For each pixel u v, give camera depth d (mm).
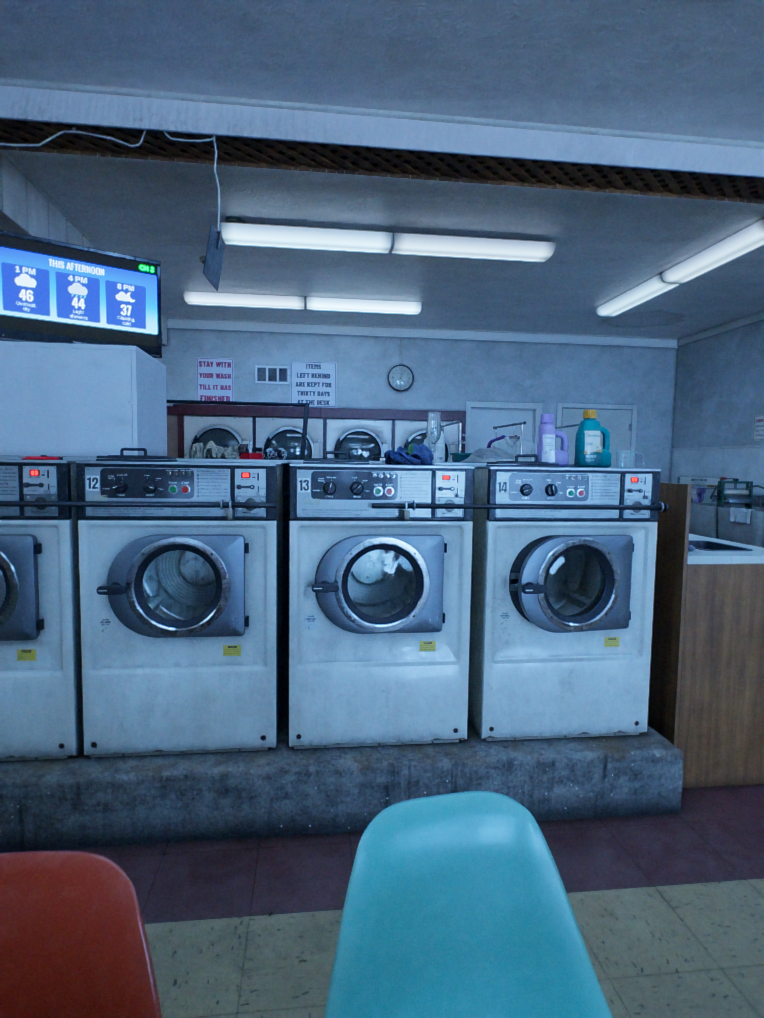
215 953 1579
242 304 6238
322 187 3739
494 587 2238
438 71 2617
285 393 7453
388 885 796
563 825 2162
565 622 2207
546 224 4263
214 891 1806
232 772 2042
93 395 2434
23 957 689
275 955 1575
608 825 2166
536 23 2324
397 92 2769
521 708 2281
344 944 756
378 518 2154
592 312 6689
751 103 2814
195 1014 1404
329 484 2106
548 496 2230
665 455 8110
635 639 2327
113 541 2068
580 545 2200
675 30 2350
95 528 2058
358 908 772
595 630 2245
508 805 862
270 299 6166
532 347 7775
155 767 2056
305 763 2098
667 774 2235
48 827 1980
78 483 2023
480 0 2213
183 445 7350
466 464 2629
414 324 7392
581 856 1992
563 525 2243
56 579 2056
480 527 2321
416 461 2216
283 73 2645
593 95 2770
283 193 3830
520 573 2165
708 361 7378
